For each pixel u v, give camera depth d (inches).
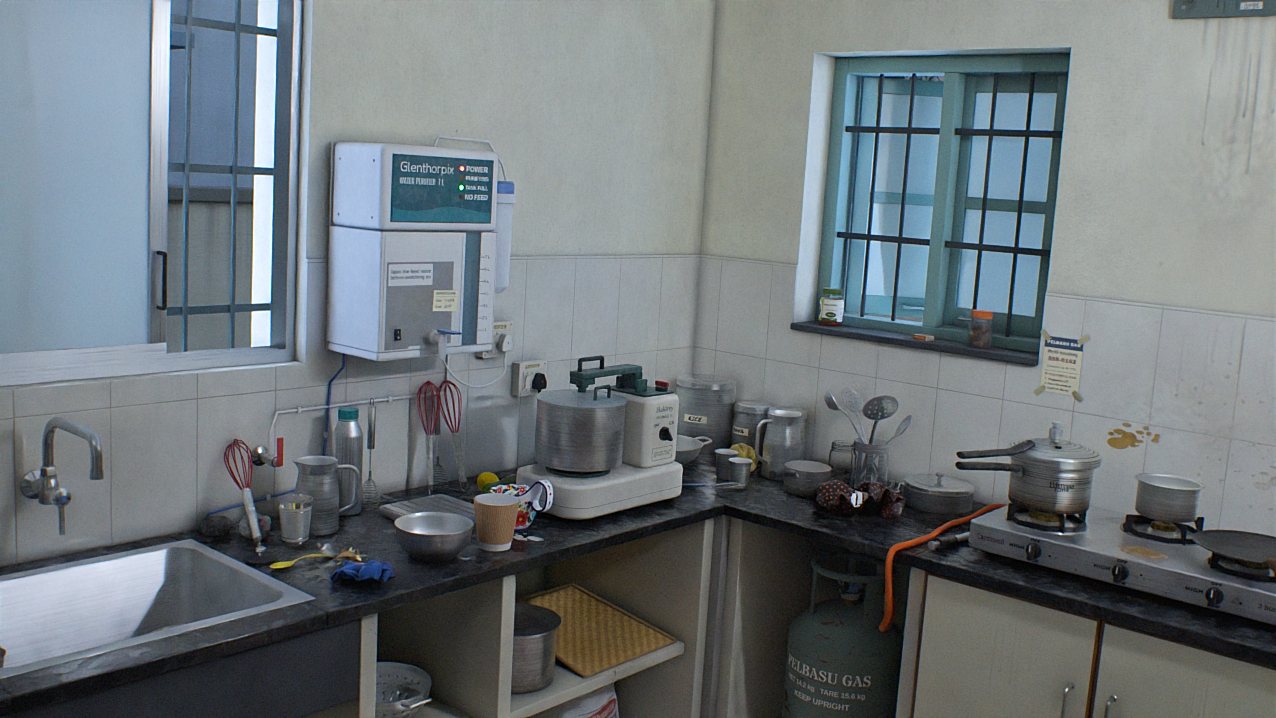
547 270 134.86
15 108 91.43
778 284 147.94
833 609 125.95
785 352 147.92
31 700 71.87
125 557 97.18
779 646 134.63
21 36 91.01
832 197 147.87
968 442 132.69
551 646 114.31
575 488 113.91
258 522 103.36
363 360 117.20
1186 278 116.60
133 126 98.84
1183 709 96.25
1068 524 112.19
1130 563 102.02
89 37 95.01
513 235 130.60
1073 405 124.60
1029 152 133.98
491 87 125.31
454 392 126.77
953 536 114.79
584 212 138.60
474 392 128.95
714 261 154.18
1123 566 102.06
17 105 91.52
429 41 118.36
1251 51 111.26
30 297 94.31
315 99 109.42
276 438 110.82
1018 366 128.30
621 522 116.38
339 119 111.68
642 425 121.49
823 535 117.54
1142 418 119.99
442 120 120.98
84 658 77.13
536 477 116.59
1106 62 120.27
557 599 133.77
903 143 148.04
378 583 95.07
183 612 100.62
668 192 149.62
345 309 110.99
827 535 117.23
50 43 92.75
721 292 153.77
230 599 96.48
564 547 107.41
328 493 106.04
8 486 92.60
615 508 117.38
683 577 127.59
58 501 90.53
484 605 105.33
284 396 110.87
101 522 98.86
